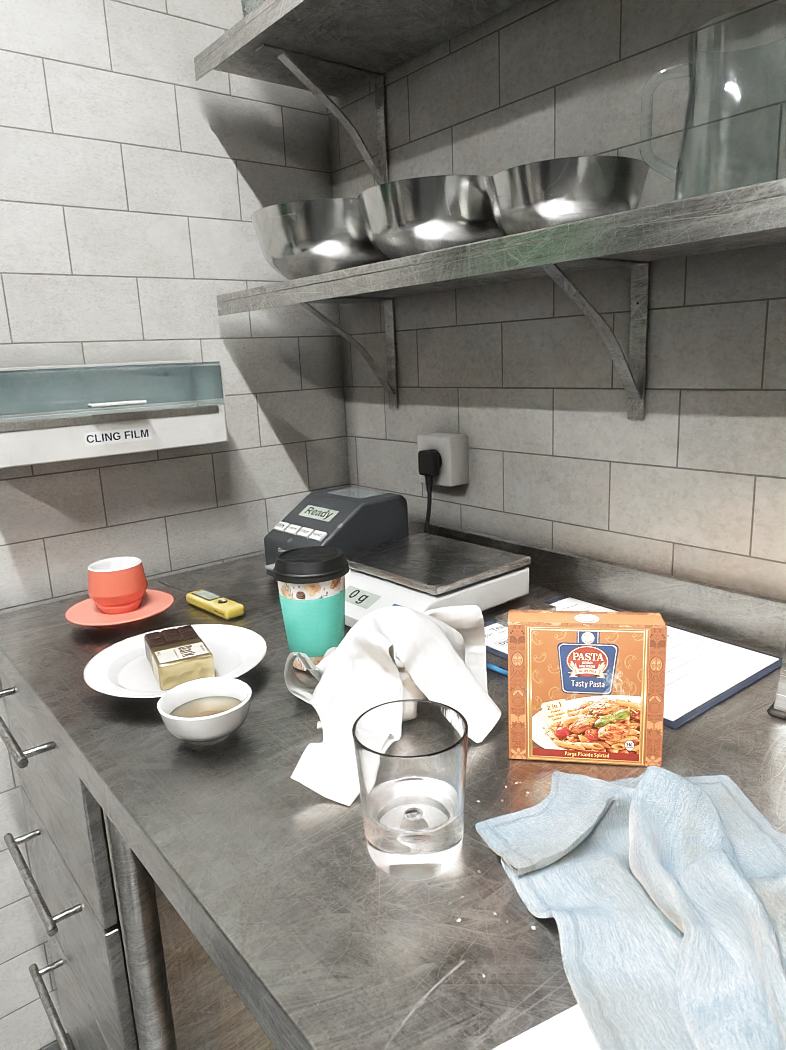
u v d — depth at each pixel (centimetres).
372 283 90.1
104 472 119.1
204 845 55.2
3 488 110.0
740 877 40.8
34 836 105.4
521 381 110.6
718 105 81.5
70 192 109.7
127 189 114.8
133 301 118.0
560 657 61.7
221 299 121.3
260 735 71.0
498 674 82.0
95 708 78.2
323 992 41.9
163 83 115.9
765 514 85.5
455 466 120.7
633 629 60.0
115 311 116.4
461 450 121.0
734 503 88.2
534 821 55.5
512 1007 40.4
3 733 88.0
